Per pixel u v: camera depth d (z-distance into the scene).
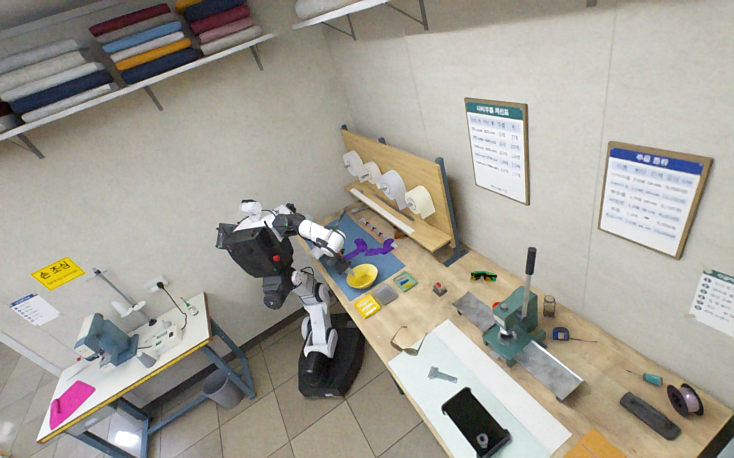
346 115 2.493
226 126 2.134
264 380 2.608
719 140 0.733
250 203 1.786
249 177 2.331
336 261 1.934
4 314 1.964
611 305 1.251
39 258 1.938
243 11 1.716
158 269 2.282
